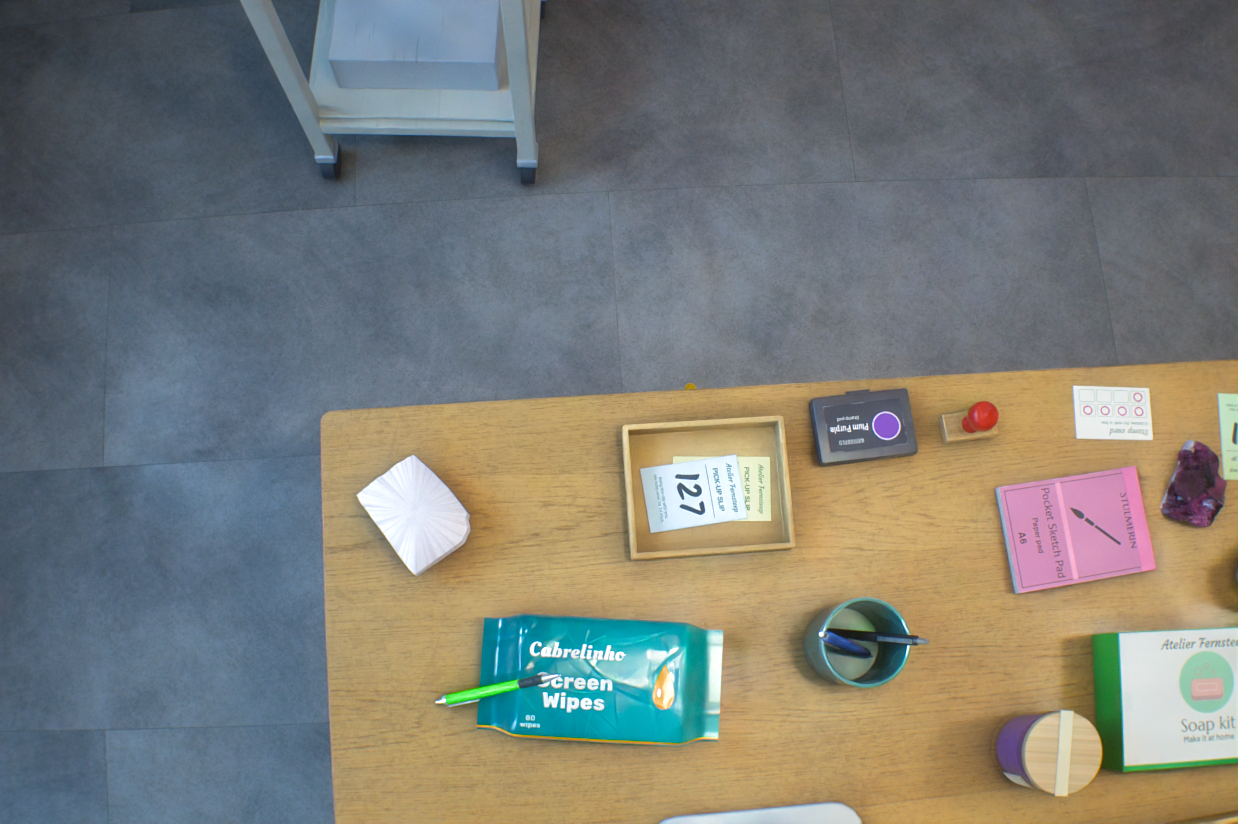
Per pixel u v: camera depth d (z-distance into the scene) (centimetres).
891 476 111.9
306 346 206.1
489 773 104.2
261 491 200.1
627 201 214.8
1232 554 111.8
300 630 195.3
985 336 212.6
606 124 218.0
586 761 104.8
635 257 212.5
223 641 194.2
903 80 223.3
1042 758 97.5
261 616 195.5
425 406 111.2
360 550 108.0
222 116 215.0
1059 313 214.3
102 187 210.9
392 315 208.1
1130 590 110.6
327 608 106.7
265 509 199.5
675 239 213.7
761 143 218.7
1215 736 101.9
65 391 202.2
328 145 200.9
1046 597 110.0
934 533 110.9
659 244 213.3
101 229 209.1
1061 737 97.9
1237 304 216.8
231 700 192.1
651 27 223.0
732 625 108.1
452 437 110.7
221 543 197.8
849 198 217.1
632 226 213.8
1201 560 111.5
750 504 110.1
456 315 208.6
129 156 212.5
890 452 110.5
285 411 203.4
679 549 108.9
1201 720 102.1
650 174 216.2
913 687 107.6
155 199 210.8
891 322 212.2
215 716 191.4
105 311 205.7
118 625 193.8
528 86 179.0
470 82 191.5
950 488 111.9
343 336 206.8
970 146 220.9
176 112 214.8
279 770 190.1
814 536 110.3
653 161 216.8
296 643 194.8
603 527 109.6
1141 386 115.2
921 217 217.1
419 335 207.5
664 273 212.1
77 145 212.5
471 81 191.2
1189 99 226.2
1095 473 111.9
